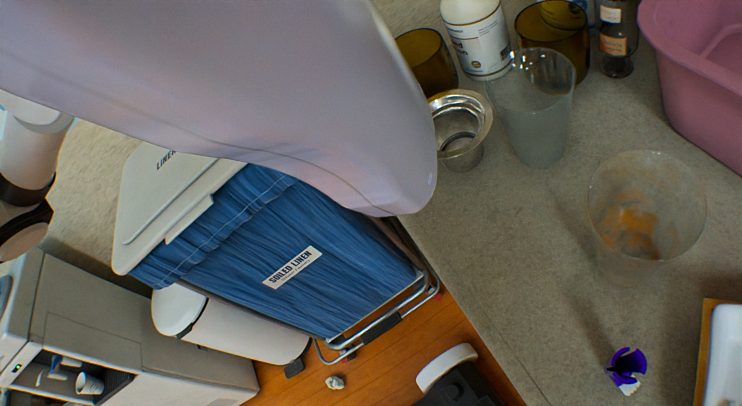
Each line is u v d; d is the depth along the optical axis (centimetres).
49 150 29.2
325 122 5.1
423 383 95.1
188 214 56.8
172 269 63.5
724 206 23.1
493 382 100.8
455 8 35.8
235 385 124.5
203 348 123.6
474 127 38.0
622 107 32.4
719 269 21.3
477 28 36.4
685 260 23.2
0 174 28.9
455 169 37.8
